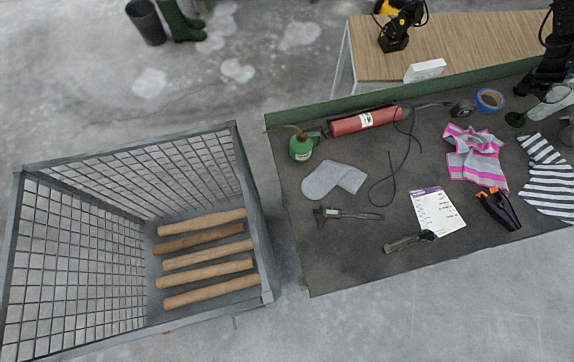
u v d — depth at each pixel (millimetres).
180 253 1467
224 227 1474
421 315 1506
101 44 2288
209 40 2308
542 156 912
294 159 915
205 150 1903
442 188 885
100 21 2392
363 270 788
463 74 966
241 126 1978
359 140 954
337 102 927
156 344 1453
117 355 1434
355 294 1548
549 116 992
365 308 1520
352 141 952
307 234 828
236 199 1584
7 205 1749
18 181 819
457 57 1176
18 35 2320
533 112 967
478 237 824
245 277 1373
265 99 2070
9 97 2074
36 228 1692
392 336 1467
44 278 1581
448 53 1185
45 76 2154
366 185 889
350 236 826
